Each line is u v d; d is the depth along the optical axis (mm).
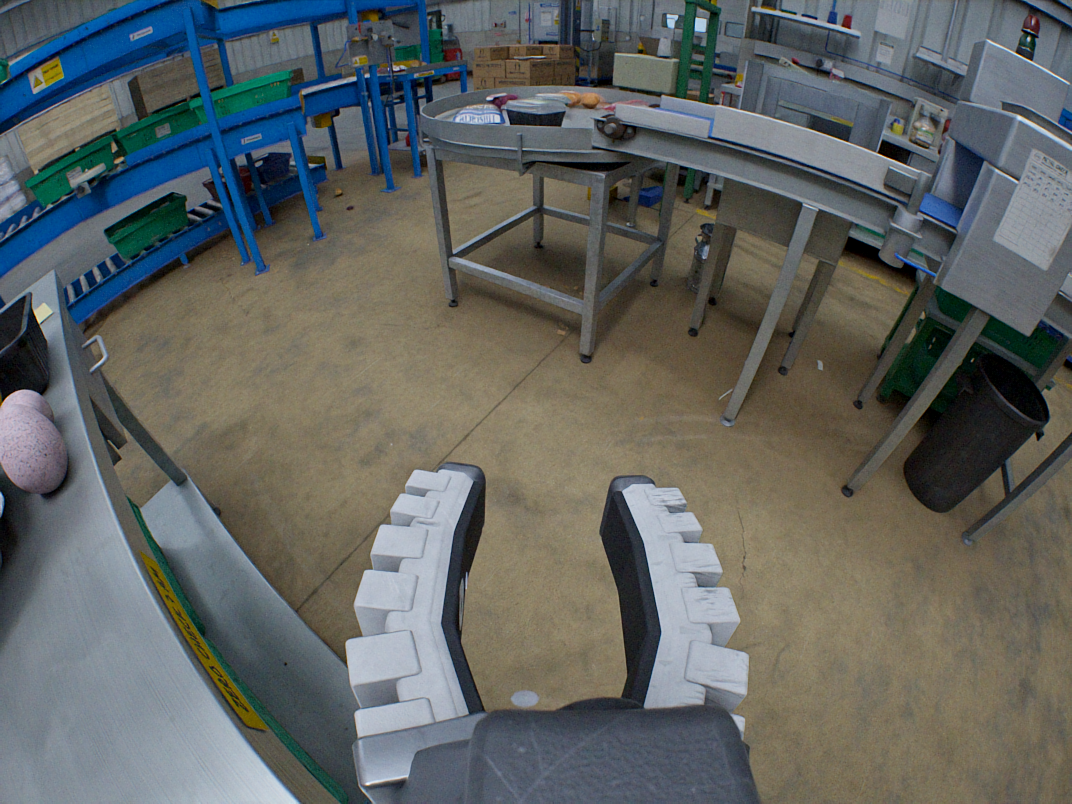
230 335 1756
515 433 1374
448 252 1662
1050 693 607
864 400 1414
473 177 3090
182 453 1281
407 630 70
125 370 1604
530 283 1537
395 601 75
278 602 783
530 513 1180
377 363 1602
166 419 1391
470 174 3147
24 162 4024
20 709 105
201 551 843
